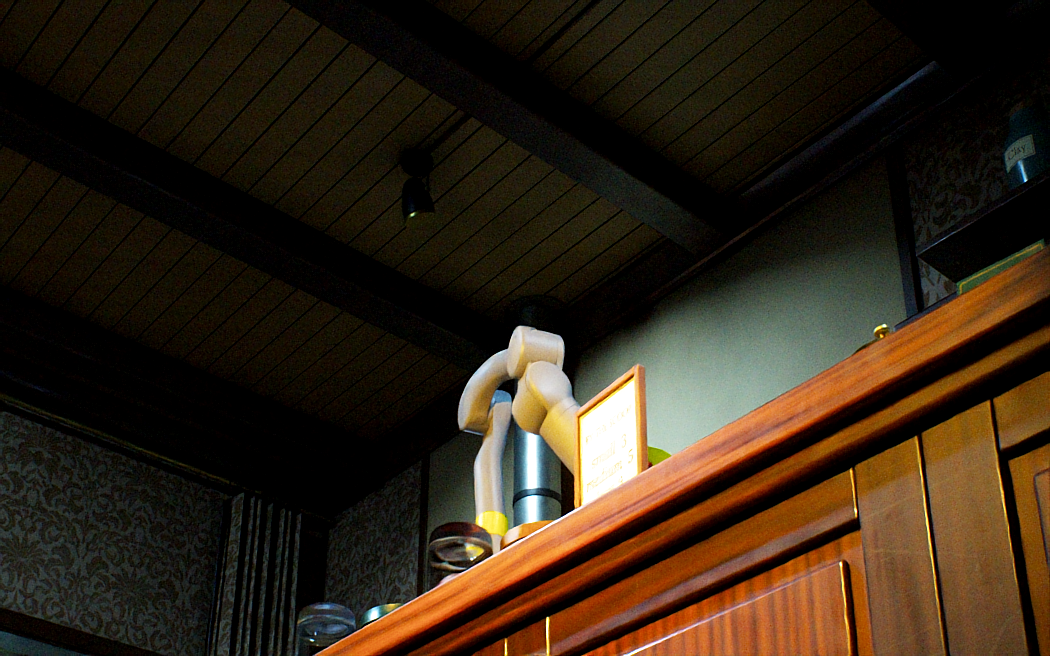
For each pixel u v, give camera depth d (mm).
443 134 4307
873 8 3888
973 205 3863
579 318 5035
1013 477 1121
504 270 4872
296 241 4605
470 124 4271
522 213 4616
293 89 4148
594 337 5000
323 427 5689
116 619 5326
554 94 4116
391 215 4625
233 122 4264
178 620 5500
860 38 3980
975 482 1135
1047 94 3777
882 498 1203
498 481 2163
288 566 5837
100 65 4068
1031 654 1055
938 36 3787
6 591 5076
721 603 1330
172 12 3902
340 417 5672
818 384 1250
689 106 4205
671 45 4002
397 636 1656
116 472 5530
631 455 1560
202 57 4043
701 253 4566
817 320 4198
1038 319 1110
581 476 1634
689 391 4551
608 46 4005
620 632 1423
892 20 3740
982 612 1096
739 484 1315
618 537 1424
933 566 1143
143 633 5382
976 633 1094
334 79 4115
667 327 4728
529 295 4990
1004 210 3489
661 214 4403
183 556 5608
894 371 1187
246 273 4884
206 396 5358
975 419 1152
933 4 3694
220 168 4435
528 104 4018
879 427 1205
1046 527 1077
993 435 1134
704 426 4449
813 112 4226
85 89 4148
